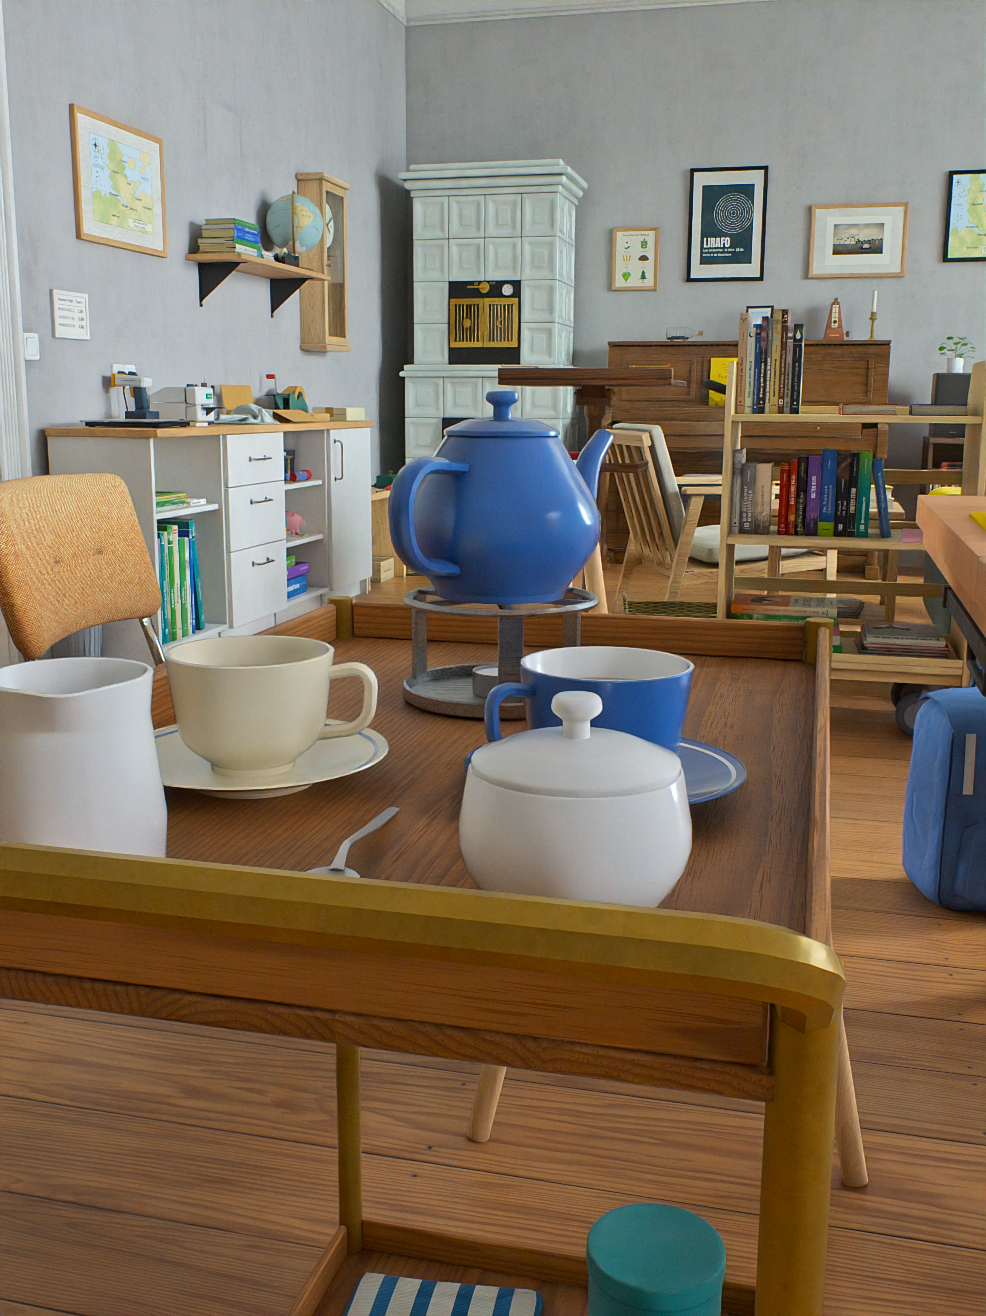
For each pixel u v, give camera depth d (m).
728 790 0.606
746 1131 1.583
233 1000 0.431
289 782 0.644
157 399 4.593
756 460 6.874
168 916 0.356
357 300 6.733
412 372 6.950
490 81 7.169
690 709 0.842
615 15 6.941
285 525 5.301
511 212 6.733
